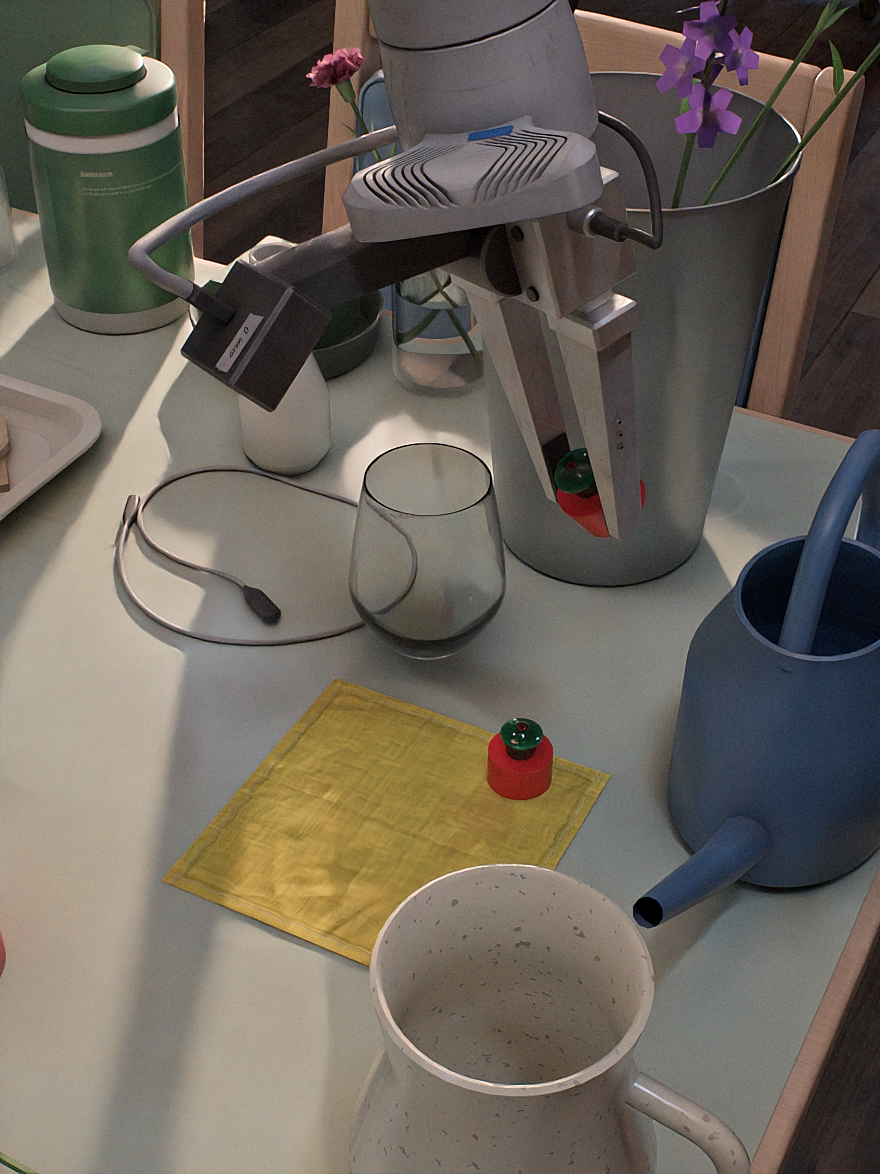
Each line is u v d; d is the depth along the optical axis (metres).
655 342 0.848
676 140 0.941
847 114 1.141
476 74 0.560
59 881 0.793
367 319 1.218
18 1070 0.708
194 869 0.798
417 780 0.846
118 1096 0.698
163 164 1.144
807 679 0.725
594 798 0.837
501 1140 0.530
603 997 0.578
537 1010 0.634
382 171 0.565
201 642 0.933
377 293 1.198
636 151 0.589
